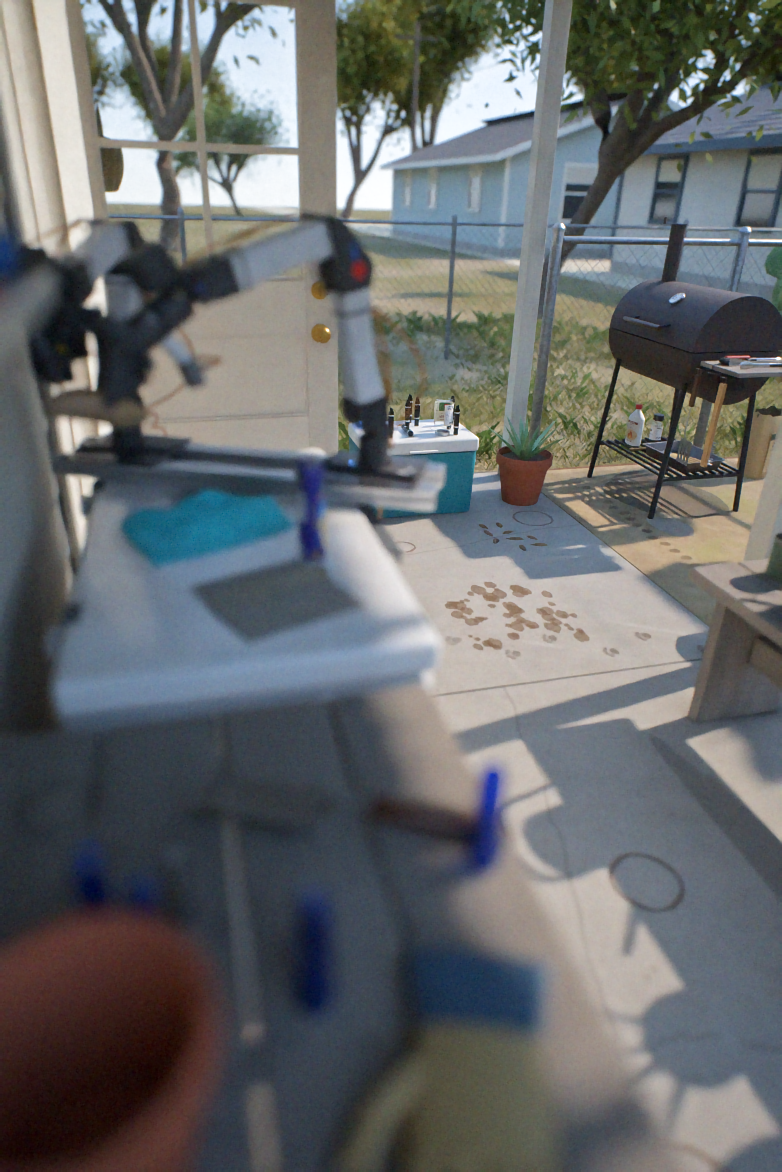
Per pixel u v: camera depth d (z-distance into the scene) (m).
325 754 0.857
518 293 3.805
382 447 1.469
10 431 1.350
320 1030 0.574
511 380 3.984
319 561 1.236
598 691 2.404
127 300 1.499
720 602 2.104
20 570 1.306
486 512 3.746
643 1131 0.518
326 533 1.338
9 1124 0.467
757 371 3.134
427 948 0.639
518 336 3.852
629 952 1.571
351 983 0.609
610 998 1.479
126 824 0.755
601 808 1.942
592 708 2.323
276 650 0.993
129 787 0.802
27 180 2.246
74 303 1.193
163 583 1.153
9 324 0.445
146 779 0.813
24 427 1.464
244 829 0.753
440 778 0.827
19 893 0.678
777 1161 1.235
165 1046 0.505
